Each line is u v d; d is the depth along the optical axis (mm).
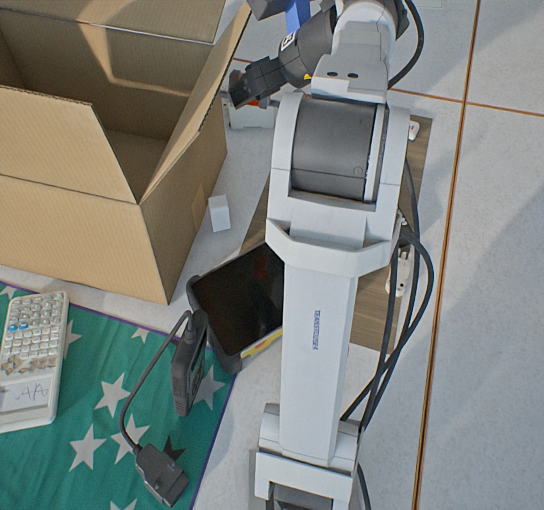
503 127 987
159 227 717
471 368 729
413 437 680
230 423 698
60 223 723
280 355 749
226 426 696
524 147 957
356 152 356
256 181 936
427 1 1219
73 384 735
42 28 897
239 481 658
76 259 775
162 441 687
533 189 902
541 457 664
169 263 774
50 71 957
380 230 364
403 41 1144
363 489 521
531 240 844
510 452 668
